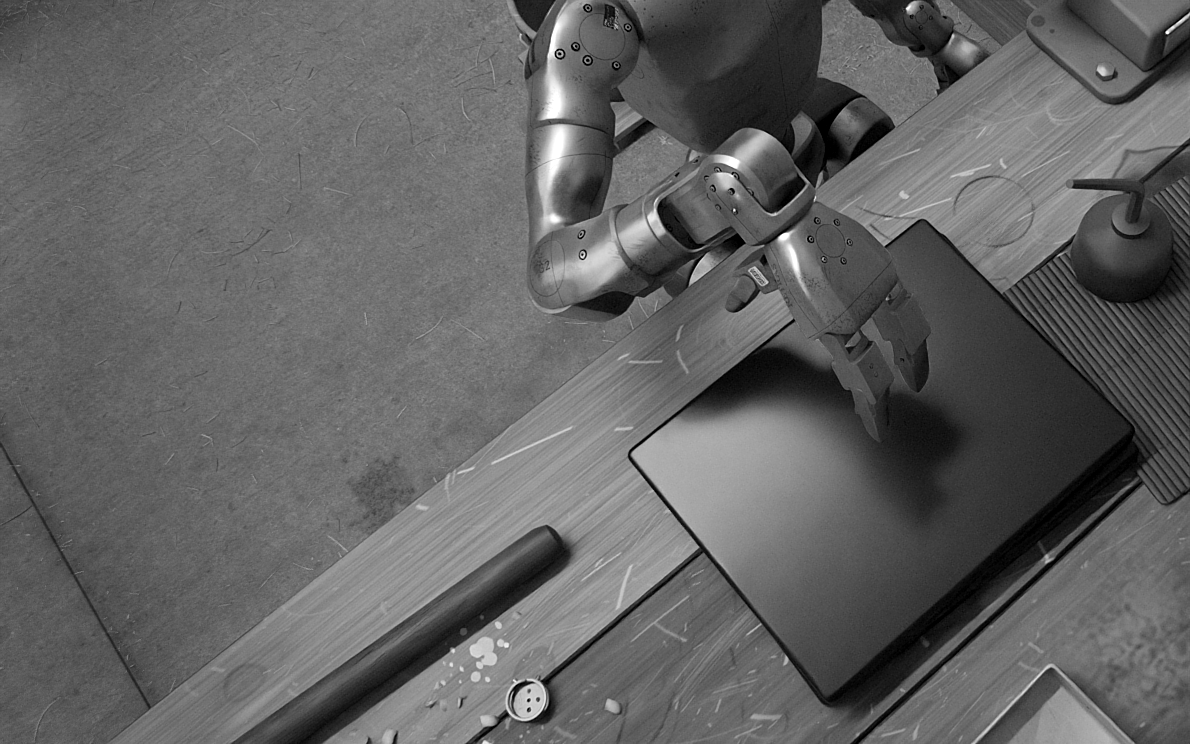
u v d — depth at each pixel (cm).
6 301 212.3
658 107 108.8
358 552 100.3
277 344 207.2
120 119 227.0
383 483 196.8
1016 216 110.8
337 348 206.6
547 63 92.0
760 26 103.3
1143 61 113.5
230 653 97.2
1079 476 96.5
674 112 107.3
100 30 235.7
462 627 97.6
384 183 219.3
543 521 100.9
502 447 103.5
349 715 95.1
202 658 186.3
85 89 230.1
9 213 219.6
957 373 100.3
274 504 195.9
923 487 96.7
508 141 221.9
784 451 98.3
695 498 97.1
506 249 213.1
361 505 195.4
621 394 105.1
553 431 104.0
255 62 231.1
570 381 105.7
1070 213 110.8
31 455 200.5
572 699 95.1
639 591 98.3
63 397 204.5
